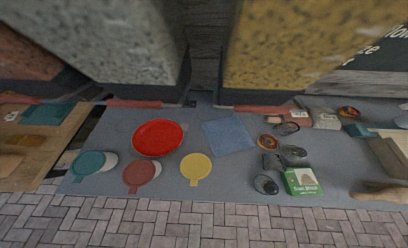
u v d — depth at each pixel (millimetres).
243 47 140
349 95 652
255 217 1012
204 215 1016
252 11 104
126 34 130
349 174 468
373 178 462
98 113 1241
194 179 379
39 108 605
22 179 446
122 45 144
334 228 983
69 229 960
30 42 199
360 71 472
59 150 516
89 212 1018
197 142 528
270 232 965
